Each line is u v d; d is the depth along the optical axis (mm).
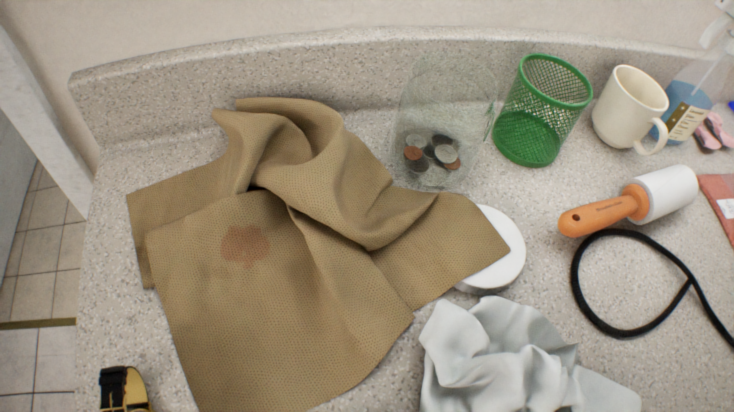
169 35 339
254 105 396
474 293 345
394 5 370
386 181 393
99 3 285
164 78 352
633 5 401
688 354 322
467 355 305
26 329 1085
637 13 412
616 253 382
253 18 349
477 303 344
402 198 394
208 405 278
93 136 383
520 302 347
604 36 437
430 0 371
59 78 332
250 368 298
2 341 1046
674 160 471
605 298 353
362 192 386
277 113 402
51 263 1231
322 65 388
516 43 407
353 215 371
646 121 406
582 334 332
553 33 419
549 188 420
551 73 455
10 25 268
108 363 284
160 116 390
